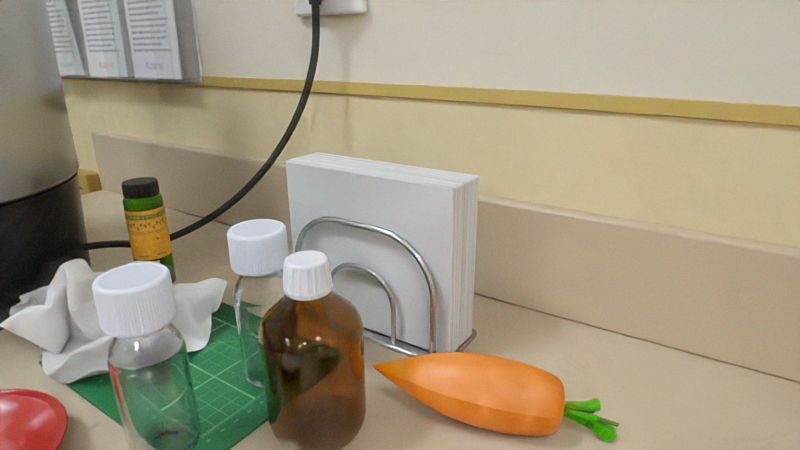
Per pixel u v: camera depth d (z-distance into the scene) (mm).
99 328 369
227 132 603
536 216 399
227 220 626
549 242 400
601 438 284
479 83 411
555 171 397
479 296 450
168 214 670
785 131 308
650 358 360
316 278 255
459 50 413
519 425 274
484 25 395
